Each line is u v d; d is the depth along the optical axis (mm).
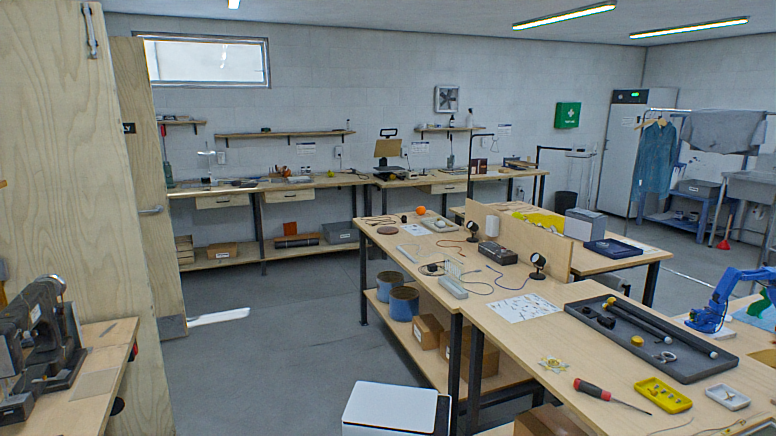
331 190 4889
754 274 1616
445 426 1705
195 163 4275
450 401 1845
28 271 1745
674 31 4416
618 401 1184
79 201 1749
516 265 2265
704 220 5072
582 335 1529
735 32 4783
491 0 3216
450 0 3220
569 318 1646
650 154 3860
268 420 2339
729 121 3261
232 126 4316
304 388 2595
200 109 4166
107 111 1705
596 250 2447
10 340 1198
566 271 2024
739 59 5069
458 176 4830
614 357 1401
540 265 2077
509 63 5339
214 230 4514
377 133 4920
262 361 2858
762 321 1776
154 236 2881
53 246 1755
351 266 4454
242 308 3569
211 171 4351
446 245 2566
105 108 1700
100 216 1791
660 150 3869
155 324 1992
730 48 5145
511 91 5457
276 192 4039
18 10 1526
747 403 1176
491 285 2025
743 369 1341
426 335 2437
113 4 3390
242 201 3942
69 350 1551
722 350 1396
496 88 5362
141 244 1880
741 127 3182
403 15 3822
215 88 4195
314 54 4433
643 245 2572
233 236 4606
